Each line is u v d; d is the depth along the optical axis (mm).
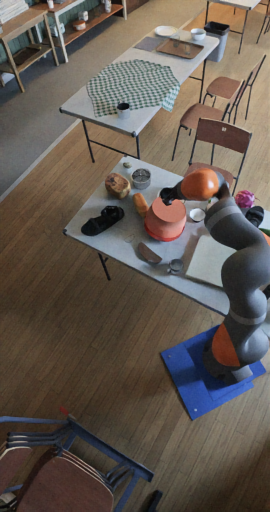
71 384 2056
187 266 1654
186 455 1822
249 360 1133
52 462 1253
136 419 1938
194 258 1640
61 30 4056
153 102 2371
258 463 1777
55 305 2342
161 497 1707
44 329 2251
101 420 1940
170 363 2095
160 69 2618
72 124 3390
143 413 1955
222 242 1025
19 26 3199
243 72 3851
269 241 953
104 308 2318
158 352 2146
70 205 2817
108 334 2220
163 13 4882
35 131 3363
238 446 1834
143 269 1653
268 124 3307
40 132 3350
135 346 2172
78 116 2348
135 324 2250
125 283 2414
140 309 2305
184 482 1745
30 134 3341
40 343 2200
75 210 2787
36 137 3310
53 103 3616
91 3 4553
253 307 983
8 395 2023
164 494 1715
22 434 1177
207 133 2222
